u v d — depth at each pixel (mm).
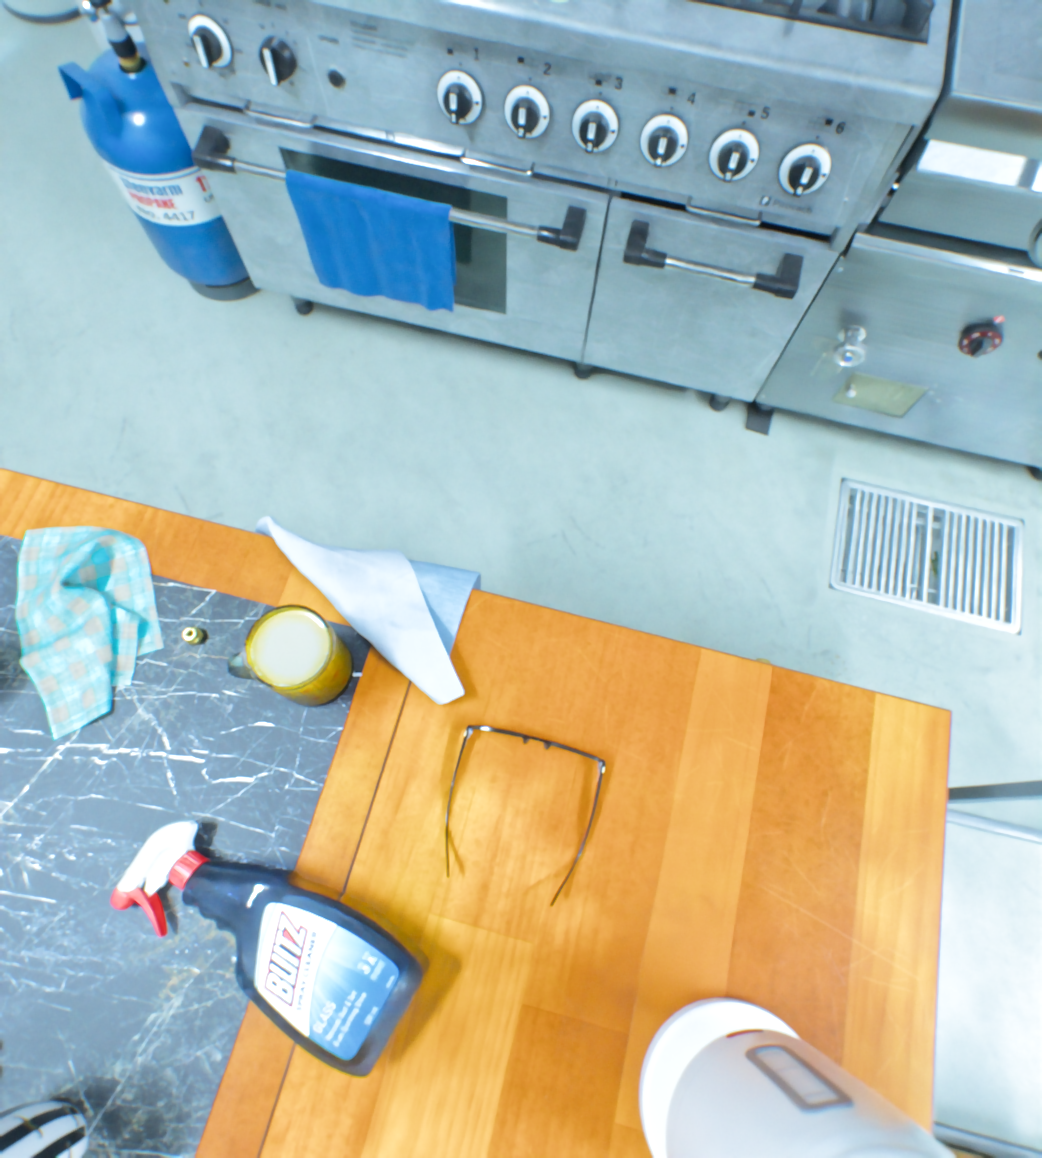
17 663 701
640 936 632
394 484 1635
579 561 1580
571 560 1580
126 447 1653
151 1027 600
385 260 1331
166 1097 584
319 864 646
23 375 1713
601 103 1026
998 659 1525
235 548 748
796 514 1631
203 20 1073
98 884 636
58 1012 602
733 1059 485
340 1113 584
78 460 1639
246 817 657
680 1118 487
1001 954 1333
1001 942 1339
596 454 1671
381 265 1349
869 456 1686
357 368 1738
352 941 580
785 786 677
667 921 636
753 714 700
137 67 1350
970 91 867
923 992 621
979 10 916
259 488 1625
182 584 731
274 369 1733
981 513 1640
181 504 1608
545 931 631
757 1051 481
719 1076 476
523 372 1743
